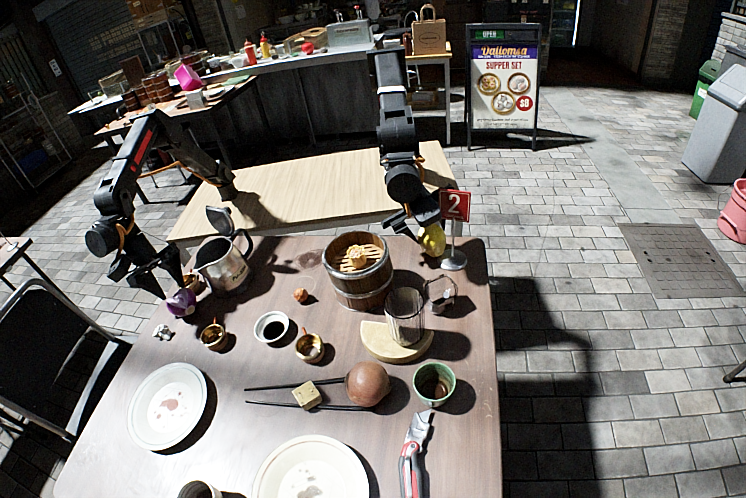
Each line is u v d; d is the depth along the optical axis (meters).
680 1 2.844
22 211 3.355
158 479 0.458
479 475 0.429
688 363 1.131
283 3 6.023
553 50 4.767
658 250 1.614
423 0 8.019
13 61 3.320
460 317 0.641
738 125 1.642
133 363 0.641
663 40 3.203
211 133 3.360
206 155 0.935
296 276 0.782
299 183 1.112
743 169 1.844
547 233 1.836
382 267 0.623
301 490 0.438
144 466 0.474
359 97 2.725
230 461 0.480
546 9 3.320
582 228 1.828
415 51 2.295
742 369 0.946
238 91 2.289
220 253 0.795
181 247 1.005
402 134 0.571
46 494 1.001
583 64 4.443
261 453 0.488
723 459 0.833
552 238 1.802
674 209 1.839
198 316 0.724
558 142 2.621
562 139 2.656
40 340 0.799
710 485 0.790
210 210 0.709
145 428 0.519
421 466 0.451
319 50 2.517
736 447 0.846
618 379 1.159
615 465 0.935
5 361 0.676
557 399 1.156
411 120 0.597
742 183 1.531
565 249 1.729
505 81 2.337
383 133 0.572
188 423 0.520
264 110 2.770
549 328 1.394
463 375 0.552
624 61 3.984
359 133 3.177
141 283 0.676
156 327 0.712
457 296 0.679
